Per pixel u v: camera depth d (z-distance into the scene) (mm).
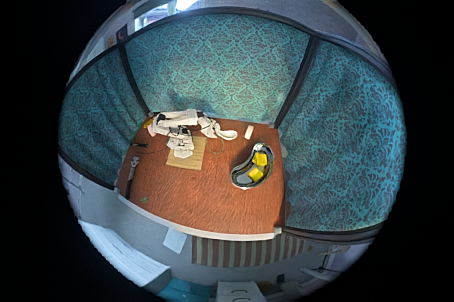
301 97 404
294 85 387
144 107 555
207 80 479
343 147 189
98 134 242
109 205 610
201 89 522
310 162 341
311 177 302
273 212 375
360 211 67
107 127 298
